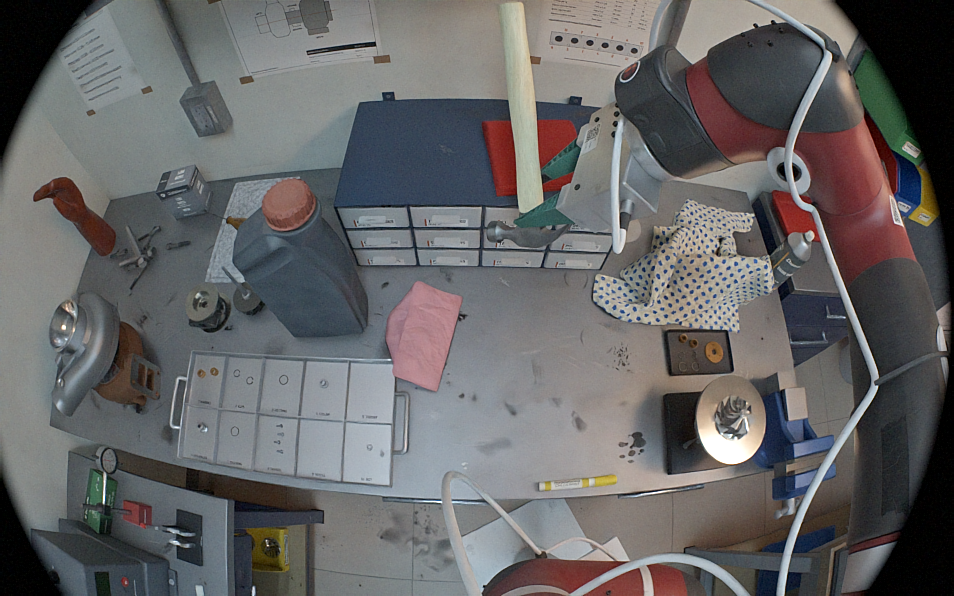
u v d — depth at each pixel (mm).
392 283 856
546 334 815
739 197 954
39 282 715
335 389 772
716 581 1186
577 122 764
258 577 1217
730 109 224
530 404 766
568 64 707
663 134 280
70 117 656
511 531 1472
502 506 1521
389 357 799
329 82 750
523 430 748
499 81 759
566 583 401
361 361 783
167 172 848
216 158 918
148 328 821
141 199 971
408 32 652
